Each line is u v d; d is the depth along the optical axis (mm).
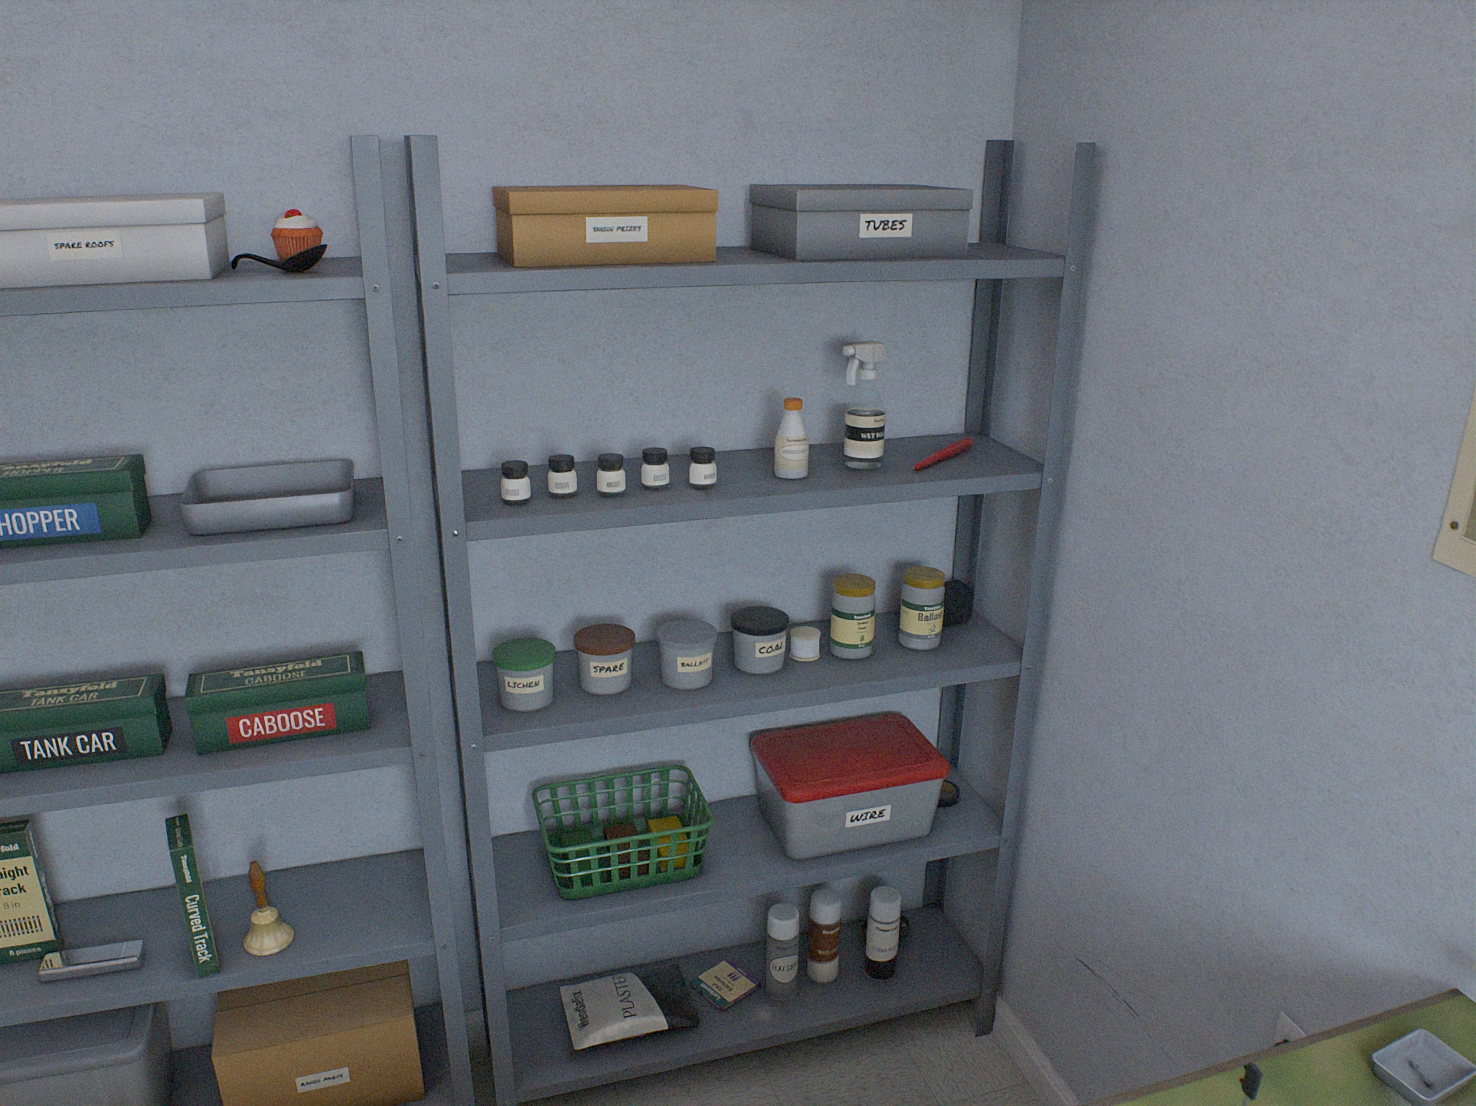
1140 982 1855
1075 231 1762
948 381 2118
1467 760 1215
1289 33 1353
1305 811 1462
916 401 2112
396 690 1899
